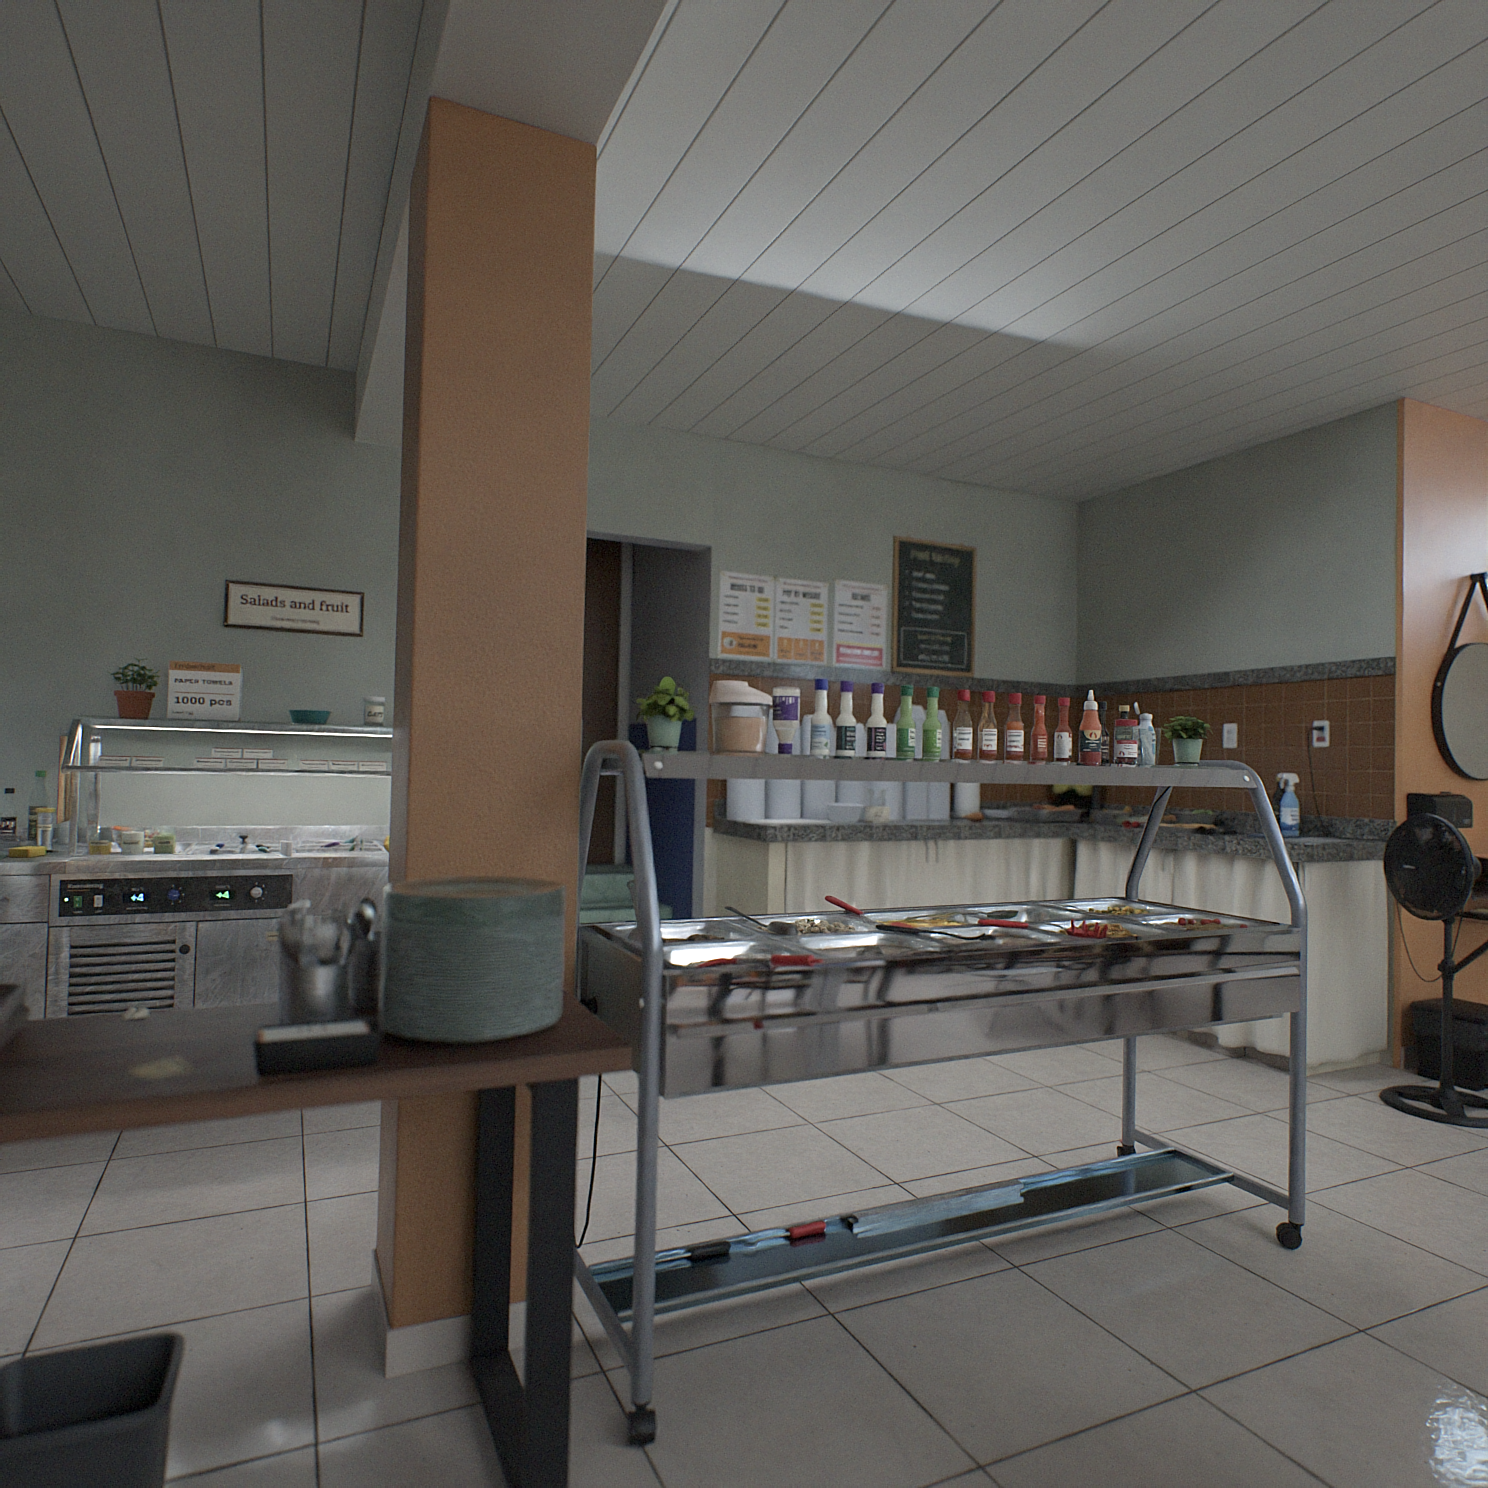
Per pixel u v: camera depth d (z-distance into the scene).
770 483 5.034
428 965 1.536
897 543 5.345
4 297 3.558
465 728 1.997
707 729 4.868
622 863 5.910
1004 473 5.382
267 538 4.026
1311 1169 3.040
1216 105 2.396
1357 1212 2.744
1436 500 4.281
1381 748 4.238
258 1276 2.276
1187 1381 1.960
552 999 1.641
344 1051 1.440
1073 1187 2.618
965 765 2.264
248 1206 2.628
